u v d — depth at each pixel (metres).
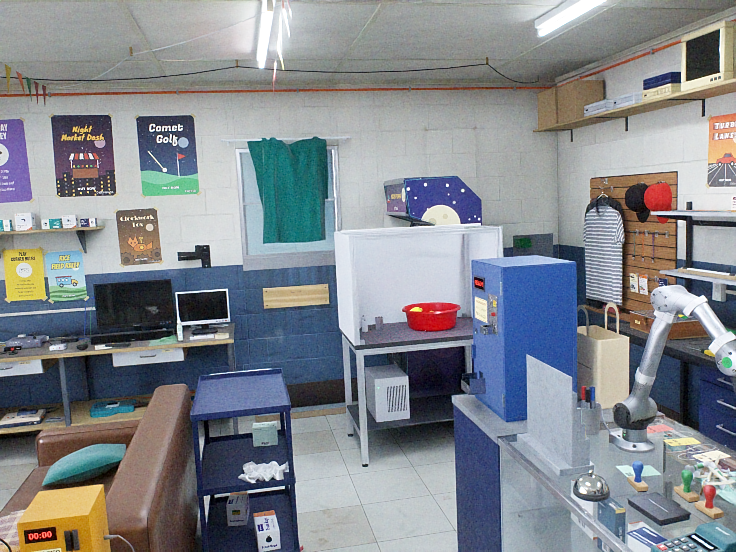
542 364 1.743
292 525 2.798
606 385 2.088
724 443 2.885
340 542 3.086
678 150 3.899
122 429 3.199
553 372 1.682
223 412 2.661
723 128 3.517
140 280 4.829
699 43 3.306
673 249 3.979
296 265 5.058
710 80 3.234
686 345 3.197
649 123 4.158
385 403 4.076
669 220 3.998
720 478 1.504
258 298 5.022
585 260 4.845
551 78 5.290
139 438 2.443
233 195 4.900
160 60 3.994
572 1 3.083
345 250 3.923
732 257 3.523
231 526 3.075
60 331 4.752
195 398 2.911
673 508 1.392
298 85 4.885
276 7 2.800
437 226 4.211
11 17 2.975
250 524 3.087
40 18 3.016
